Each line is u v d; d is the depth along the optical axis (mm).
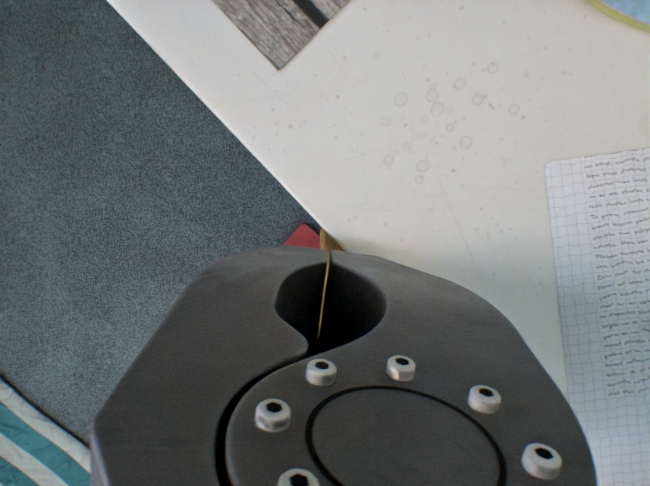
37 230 1044
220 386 72
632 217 271
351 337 129
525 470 64
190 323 87
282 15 268
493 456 66
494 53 268
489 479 62
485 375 83
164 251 1039
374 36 269
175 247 1038
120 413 65
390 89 271
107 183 1031
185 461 59
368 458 63
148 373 73
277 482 57
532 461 63
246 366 78
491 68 268
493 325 100
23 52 1014
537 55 267
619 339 277
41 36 1011
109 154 1026
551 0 265
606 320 276
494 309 109
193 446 61
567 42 266
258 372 77
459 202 275
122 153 1025
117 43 1007
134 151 1024
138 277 1045
